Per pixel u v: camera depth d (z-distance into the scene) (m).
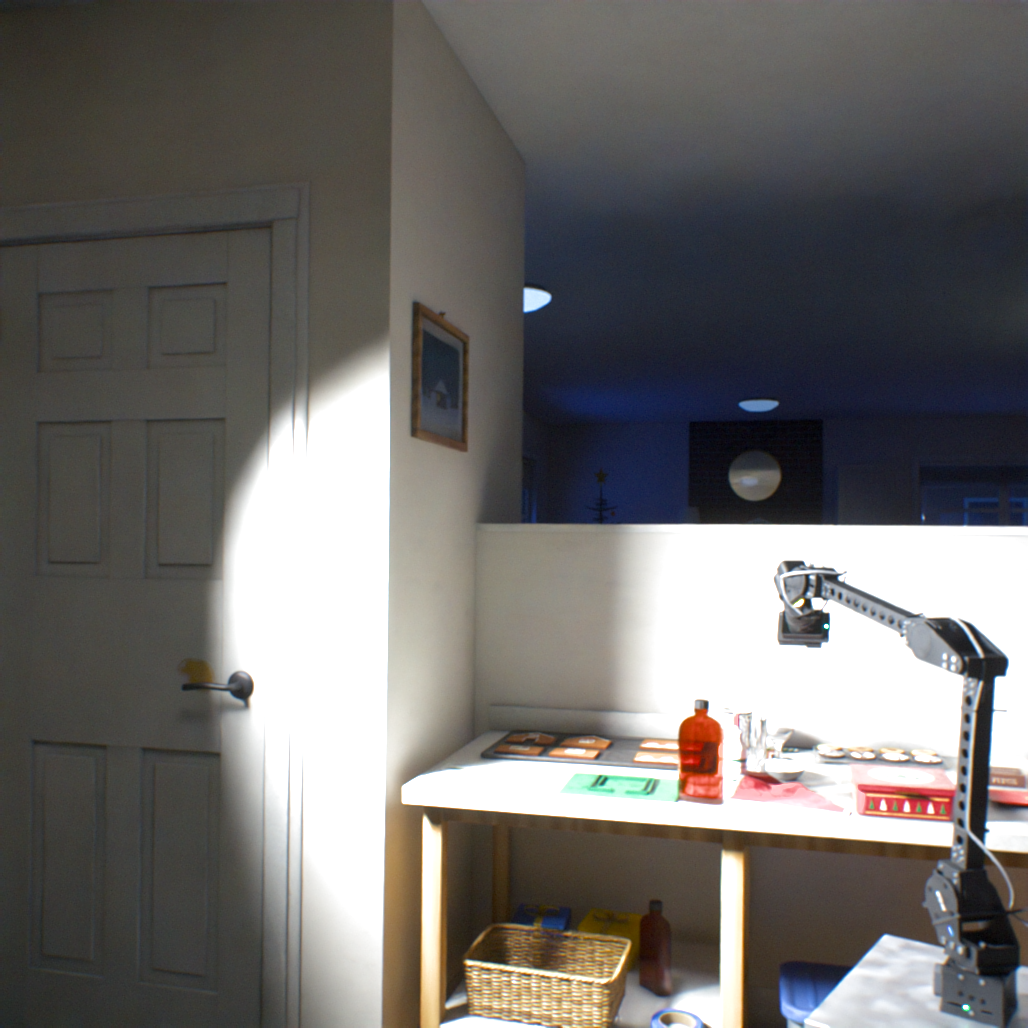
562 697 2.807
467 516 2.786
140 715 2.357
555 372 7.612
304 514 2.250
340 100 2.246
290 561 2.249
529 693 2.830
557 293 5.192
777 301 5.310
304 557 2.250
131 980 2.355
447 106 2.587
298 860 2.243
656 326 5.956
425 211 2.430
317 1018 2.234
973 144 3.209
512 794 2.111
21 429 2.448
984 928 1.526
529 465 10.328
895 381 7.856
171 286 2.362
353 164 2.236
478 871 2.861
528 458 10.146
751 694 2.679
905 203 3.768
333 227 2.247
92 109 2.406
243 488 2.297
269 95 2.290
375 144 2.224
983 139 3.168
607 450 10.808
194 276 2.335
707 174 3.495
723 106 2.951
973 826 1.494
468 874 2.826
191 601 2.327
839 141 3.197
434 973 2.207
